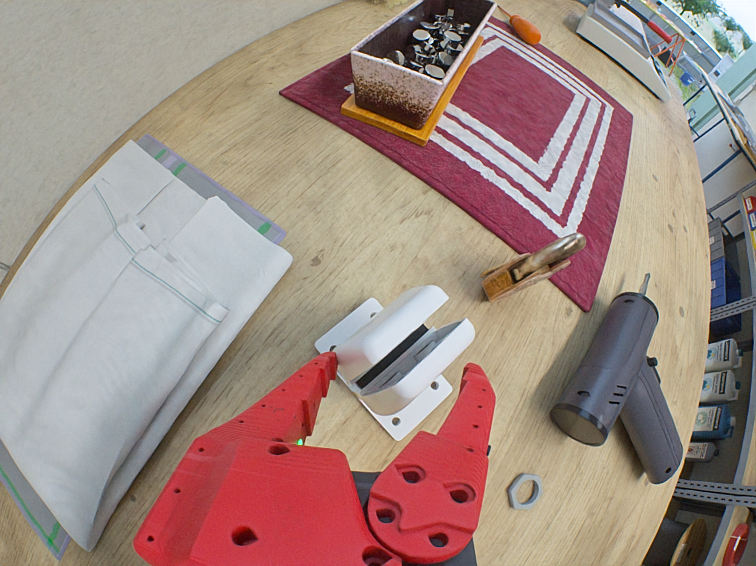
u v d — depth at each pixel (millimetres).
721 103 1183
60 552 105
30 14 71
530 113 299
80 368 144
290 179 230
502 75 318
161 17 175
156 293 173
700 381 233
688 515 828
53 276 166
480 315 217
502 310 220
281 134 243
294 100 255
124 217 191
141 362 164
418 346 146
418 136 245
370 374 143
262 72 269
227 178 223
